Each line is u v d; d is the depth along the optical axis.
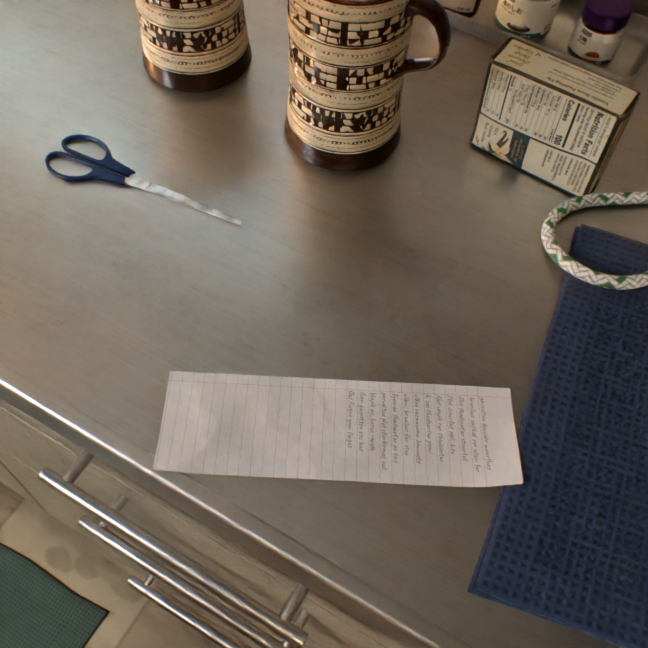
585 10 0.637
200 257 0.545
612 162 0.611
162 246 0.550
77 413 0.472
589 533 0.433
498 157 0.607
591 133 0.536
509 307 0.528
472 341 0.511
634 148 0.621
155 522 0.693
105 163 0.590
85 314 0.515
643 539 0.432
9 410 0.655
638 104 0.652
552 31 0.702
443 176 0.597
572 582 0.417
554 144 0.562
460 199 0.584
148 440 0.464
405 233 0.563
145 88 0.647
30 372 0.489
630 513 0.441
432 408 0.481
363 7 0.473
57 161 0.595
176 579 0.633
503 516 0.437
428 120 0.633
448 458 0.462
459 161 0.607
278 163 0.601
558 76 0.534
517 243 0.561
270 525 0.436
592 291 0.530
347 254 0.550
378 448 0.465
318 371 0.495
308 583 0.441
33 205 0.569
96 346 0.501
